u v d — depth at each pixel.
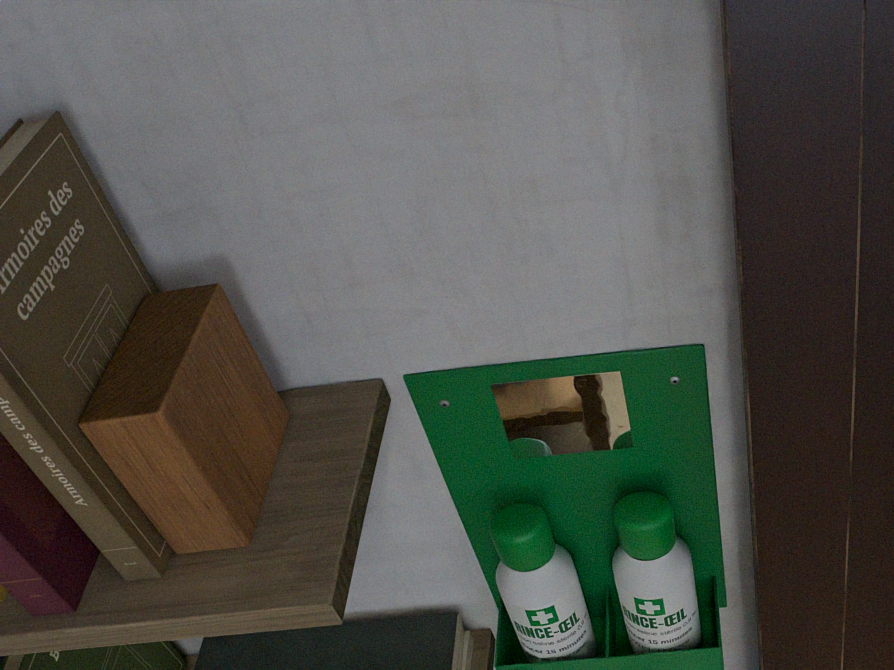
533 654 0.875
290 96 0.517
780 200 0.533
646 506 0.767
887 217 0.556
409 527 0.832
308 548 0.593
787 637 0.816
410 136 0.545
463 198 0.582
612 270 0.635
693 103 0.543
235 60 0.495
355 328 0.656
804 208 0.537
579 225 0.605
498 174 0.571
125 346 0.541
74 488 0.515
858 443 0.682
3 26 0.460
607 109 0.543
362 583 0.891
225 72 0.500
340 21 0.485
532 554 0.774
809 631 0.812
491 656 0.951
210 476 0.552
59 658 0.750
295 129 0.533
